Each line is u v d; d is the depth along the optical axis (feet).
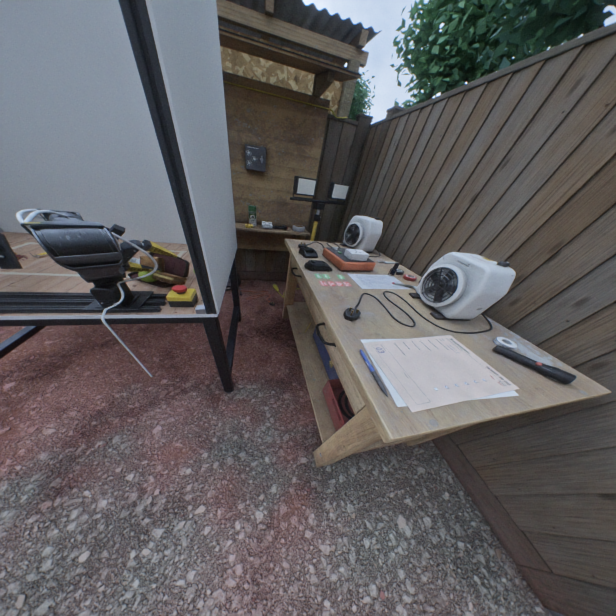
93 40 2.166
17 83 2.284
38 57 2.185
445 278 2.205
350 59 4.442
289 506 2.587
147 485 2.581
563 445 2.007
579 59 1.857
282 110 4.415
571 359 1.940
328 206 6.387
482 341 1.998
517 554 2.384
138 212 3.421
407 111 3.849
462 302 2.029
